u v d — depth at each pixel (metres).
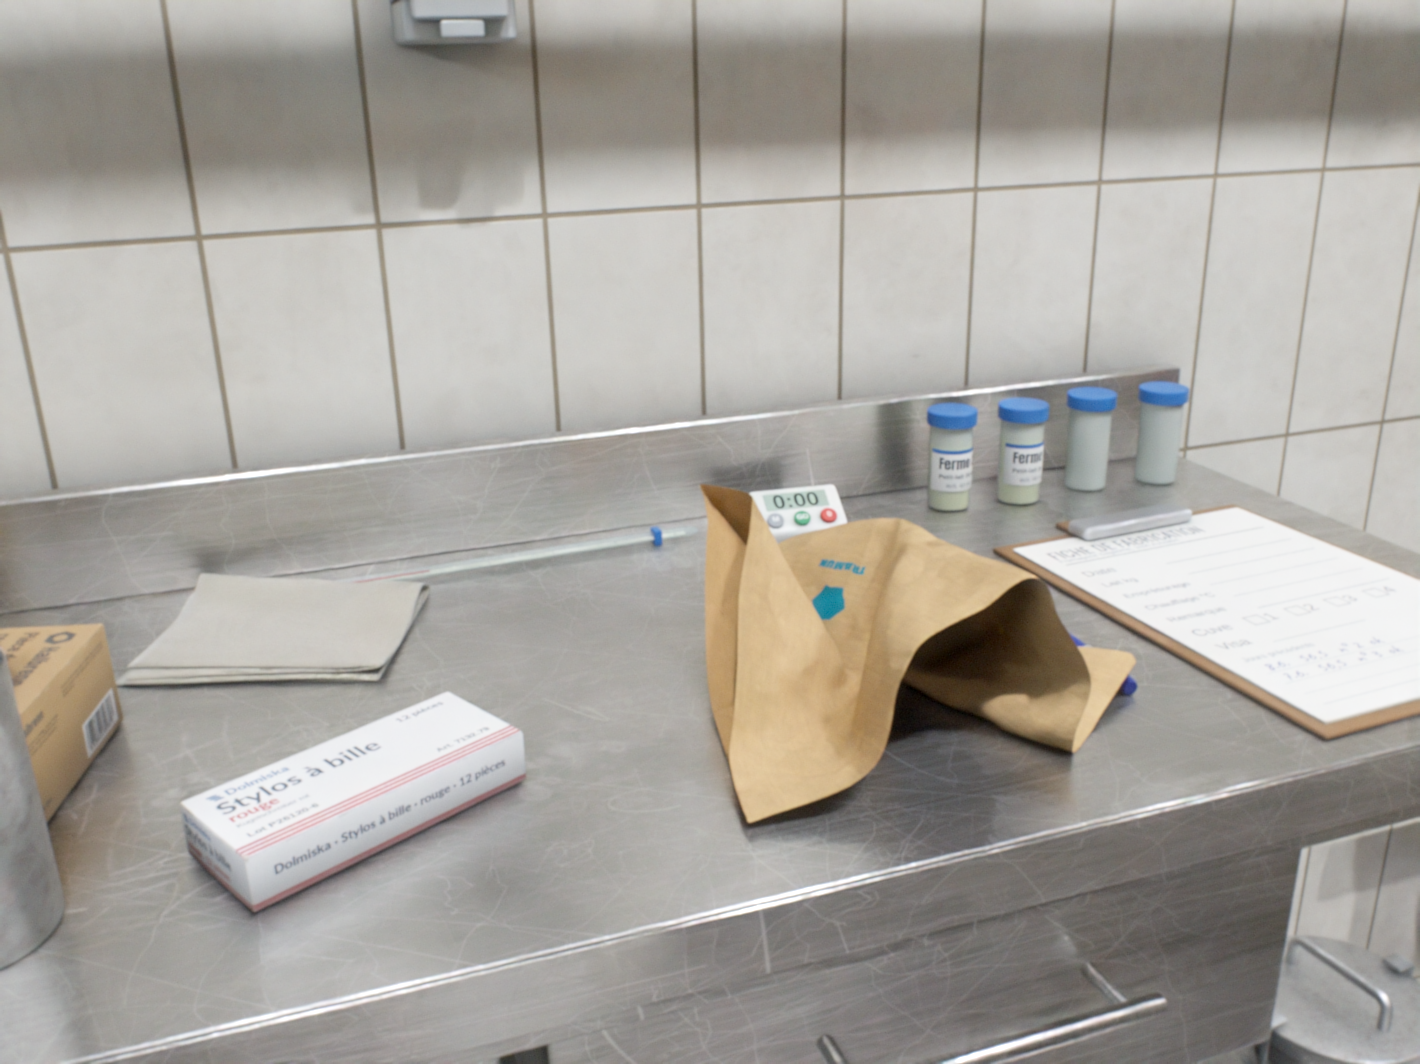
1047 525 0.985
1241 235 1.141
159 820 0.623
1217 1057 1.321
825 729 0.689
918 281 1.050
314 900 0.560
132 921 0.548
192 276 0.868
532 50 0.893
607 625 0.829
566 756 0.672
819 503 0.971
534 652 0.793
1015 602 0.673
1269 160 1.125
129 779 0.660
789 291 1.016
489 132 0.901
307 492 0.910
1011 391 1.077
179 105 0.832
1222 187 1.118
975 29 0.995
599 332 0.975
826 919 0.568
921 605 0.648
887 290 1.044
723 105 0.950
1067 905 0.665
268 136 0.855
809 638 0.729
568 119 0.916
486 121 0.898
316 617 0.834
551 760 0.669
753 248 0.994
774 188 0.984
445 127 0.891
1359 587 0.844
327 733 0.702
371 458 0.920
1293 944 1.305
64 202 0.828
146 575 0.892
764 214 0.988
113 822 0.622
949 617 0.621
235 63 0.835
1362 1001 1.260
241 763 0.673
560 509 0.978
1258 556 0.900
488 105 0.895
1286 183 1.139
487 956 0.522
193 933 0.540
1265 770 0.642
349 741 0.633
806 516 0.957
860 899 0.571
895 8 0.969
